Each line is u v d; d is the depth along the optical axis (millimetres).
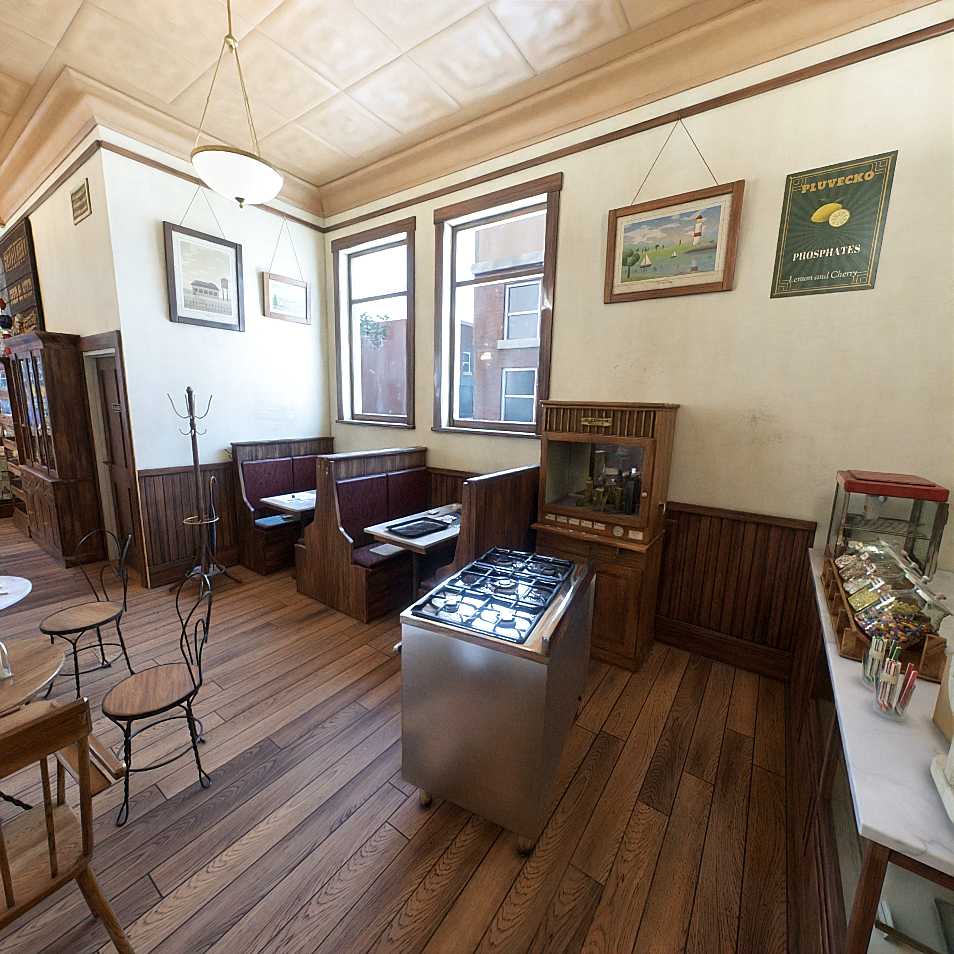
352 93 2997
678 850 1665
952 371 2139
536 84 2884
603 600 2816
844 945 927
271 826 1713
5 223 5057
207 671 2658
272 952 1325
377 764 2017
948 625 1653
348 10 2356
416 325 4102
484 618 1670
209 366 3921
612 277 2985
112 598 3560
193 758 2021
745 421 2668
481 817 1774
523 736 1515
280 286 4339
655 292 2843
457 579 2028
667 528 3013
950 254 2094
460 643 1573
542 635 1433
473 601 1809
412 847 1648
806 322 2439
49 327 4547
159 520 3742
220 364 3995
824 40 2244
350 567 3289
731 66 2468
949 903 1080
